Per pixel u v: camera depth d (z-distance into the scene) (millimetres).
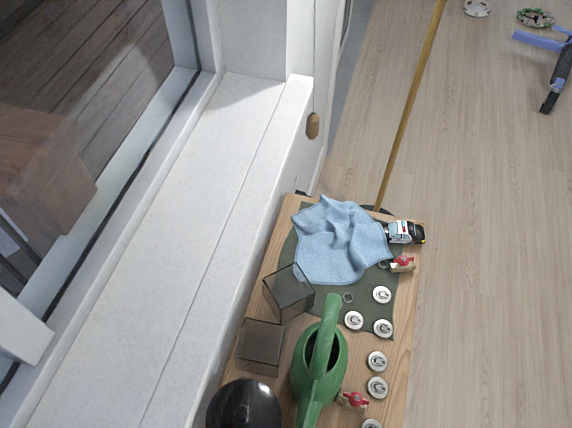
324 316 700
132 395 523
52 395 523
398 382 819
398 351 853
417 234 974
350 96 2229
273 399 659
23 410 493
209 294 600
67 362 545
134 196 663
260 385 671
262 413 643
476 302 1578
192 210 682
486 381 1418
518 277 1637
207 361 547
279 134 780
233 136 776
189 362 546
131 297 596
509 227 1767
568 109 2180
